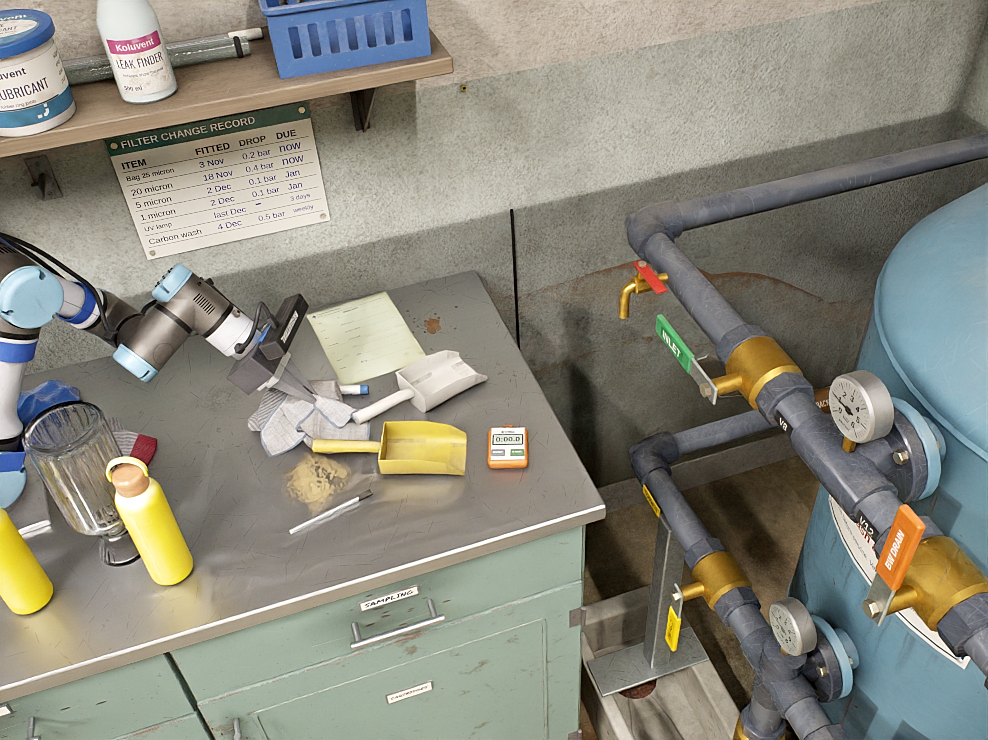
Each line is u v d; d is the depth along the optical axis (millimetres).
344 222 1567
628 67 1557
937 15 1698
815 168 1840
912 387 1046
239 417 1440
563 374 1979
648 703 1926
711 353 2094
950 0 1687
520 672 1521
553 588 1403
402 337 1566
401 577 1227
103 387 1508
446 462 1347
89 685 1185
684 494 2385
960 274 1047
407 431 1369
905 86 1781
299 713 1383
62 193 1379
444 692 1482
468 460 1350
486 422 1407
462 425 1404
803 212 1906
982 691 1135
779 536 2272
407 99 1463
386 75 1195
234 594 1195
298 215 1527
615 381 2048
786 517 2314
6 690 1114
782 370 1093
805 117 1749
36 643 1154
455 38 1425
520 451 1331
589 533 2306
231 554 1243
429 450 1366
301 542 1253
